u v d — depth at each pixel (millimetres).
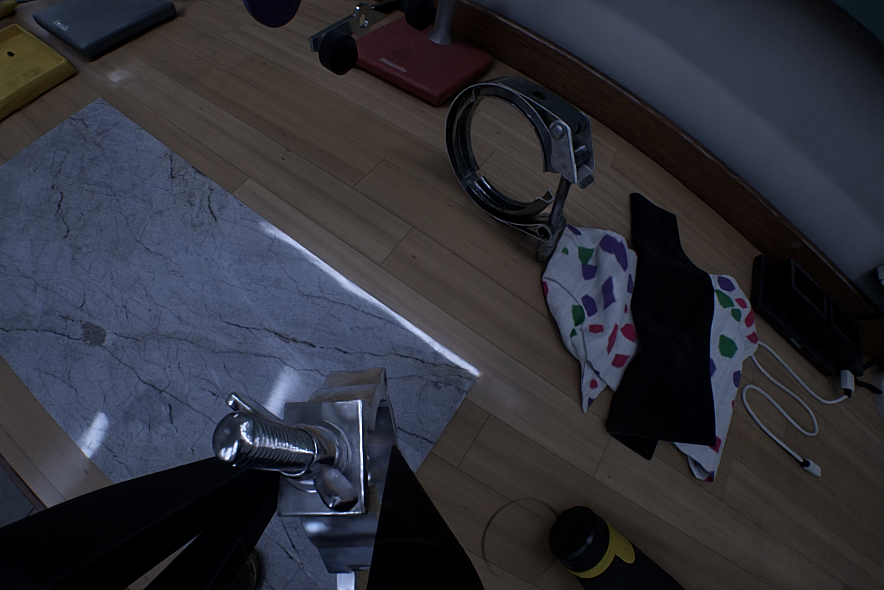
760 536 209
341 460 72
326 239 227
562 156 163
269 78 274
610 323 215
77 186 200
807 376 281
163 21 282
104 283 183
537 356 227
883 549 226
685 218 316
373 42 291
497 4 304
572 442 210
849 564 214
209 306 194
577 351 220
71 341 166
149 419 164
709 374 236
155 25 278
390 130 273
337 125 265
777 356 275
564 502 195
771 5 181
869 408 289
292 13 160
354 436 80
